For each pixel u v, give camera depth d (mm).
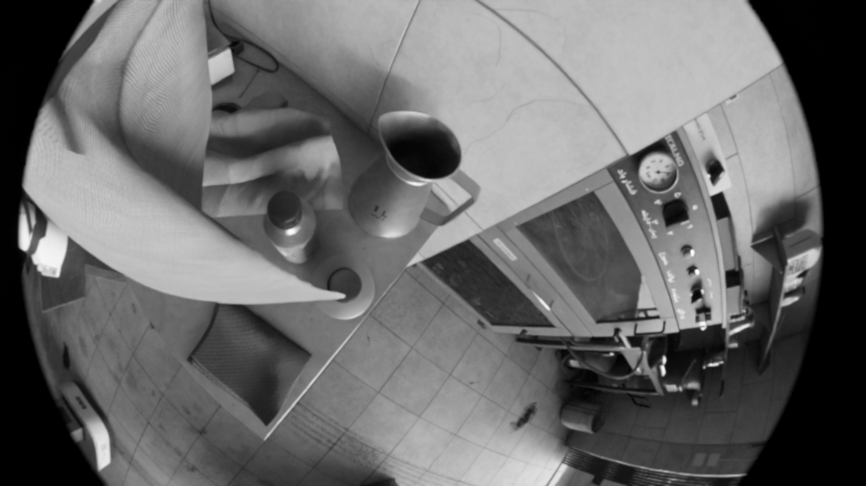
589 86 172
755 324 378
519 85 220
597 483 1316
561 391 1480
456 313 1332
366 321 1144
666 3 58
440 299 1319
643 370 738
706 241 251
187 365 219
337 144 407
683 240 296
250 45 383
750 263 380
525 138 266
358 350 1089
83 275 160
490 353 1344
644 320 491
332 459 856
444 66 253
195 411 649
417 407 1104
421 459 1011
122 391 418
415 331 1220
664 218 304
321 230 361
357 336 1107
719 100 75
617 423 1109
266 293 73
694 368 569
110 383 376
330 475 815
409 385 1127
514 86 225
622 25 105
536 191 313
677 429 629
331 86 391
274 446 770
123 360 497
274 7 280
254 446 725
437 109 312
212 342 246
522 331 1009
